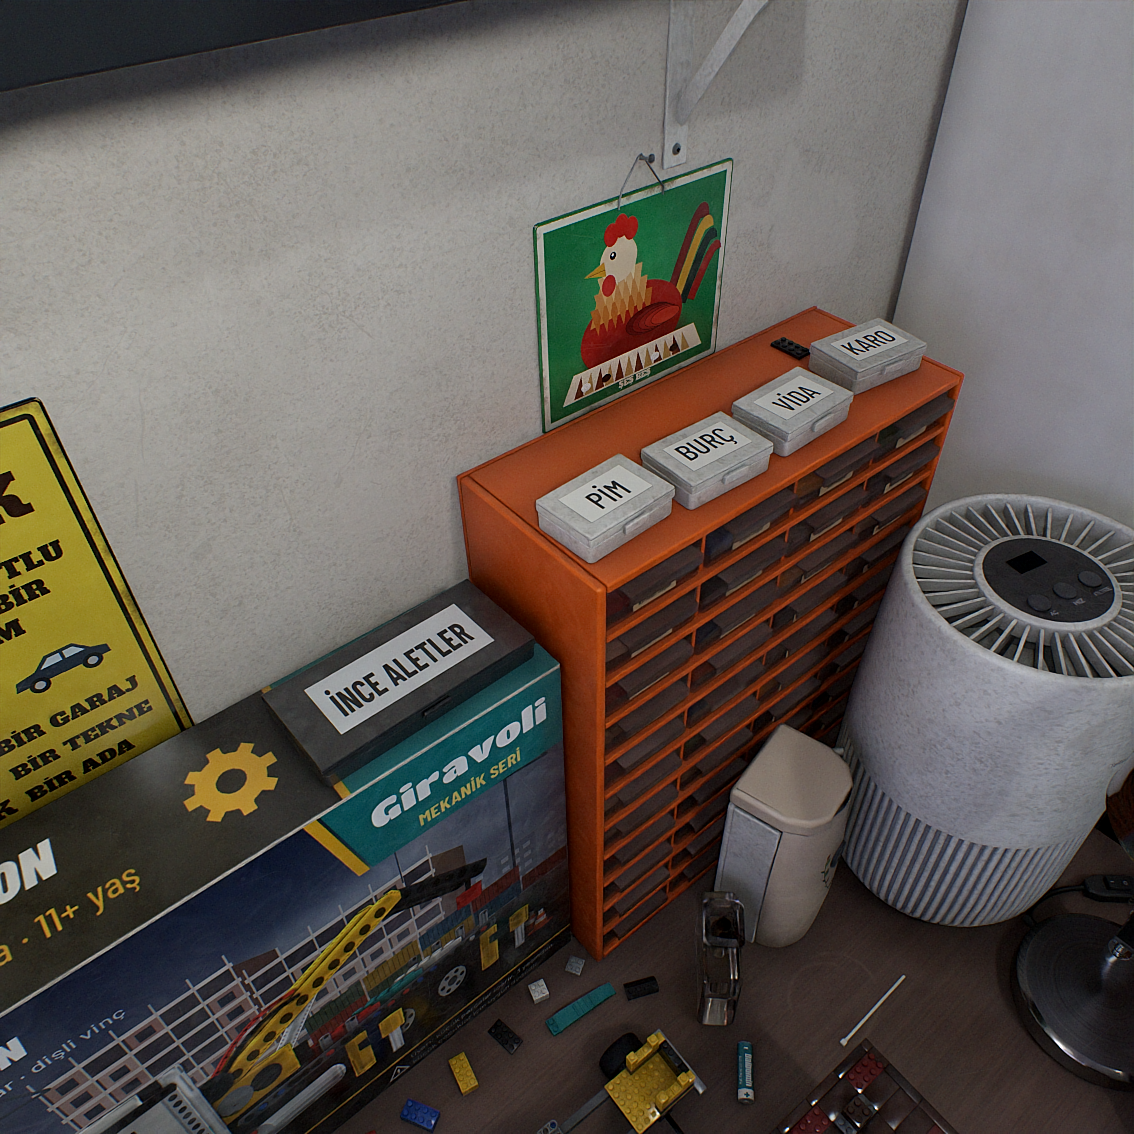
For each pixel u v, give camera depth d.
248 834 0.568
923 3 0.746
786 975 0.926
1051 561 0.772
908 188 0.870
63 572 0.522
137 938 0.530
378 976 0.735
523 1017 0.901
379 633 0.662
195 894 0.543
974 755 0.753
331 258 0.532
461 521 0.716
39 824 0.576
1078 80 0.727
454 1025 0.880
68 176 0.427
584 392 0.723
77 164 0.426
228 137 0.462
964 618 0.733
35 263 0.437
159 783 0.597
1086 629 0.718
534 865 0.810
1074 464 0.873
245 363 0.532
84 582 0.534
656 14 0.587
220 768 0.605
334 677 0.632
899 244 0.911
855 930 0.959
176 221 0.467
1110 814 0.545
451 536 0.718
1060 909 0.971
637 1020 0.897
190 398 0.521
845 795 0.811
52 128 0.413
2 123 0.400
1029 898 0.886
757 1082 0.855
